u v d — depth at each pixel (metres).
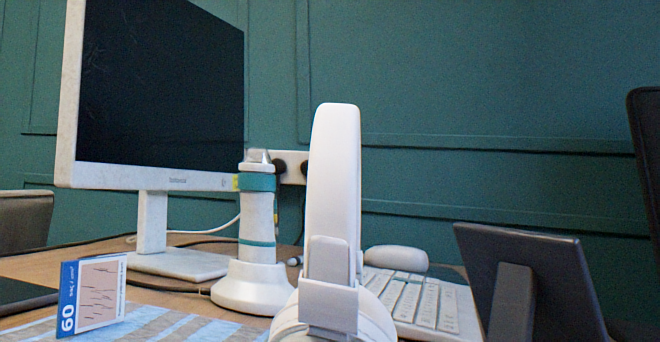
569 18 1.147
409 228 1.203
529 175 1.122
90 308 0.480
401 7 1.308
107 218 1.558
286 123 1.377
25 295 0.566
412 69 1.268
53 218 1.644
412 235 1.197
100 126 0.758
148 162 0.844
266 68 1.432
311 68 1.377
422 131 1.231
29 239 1.132
